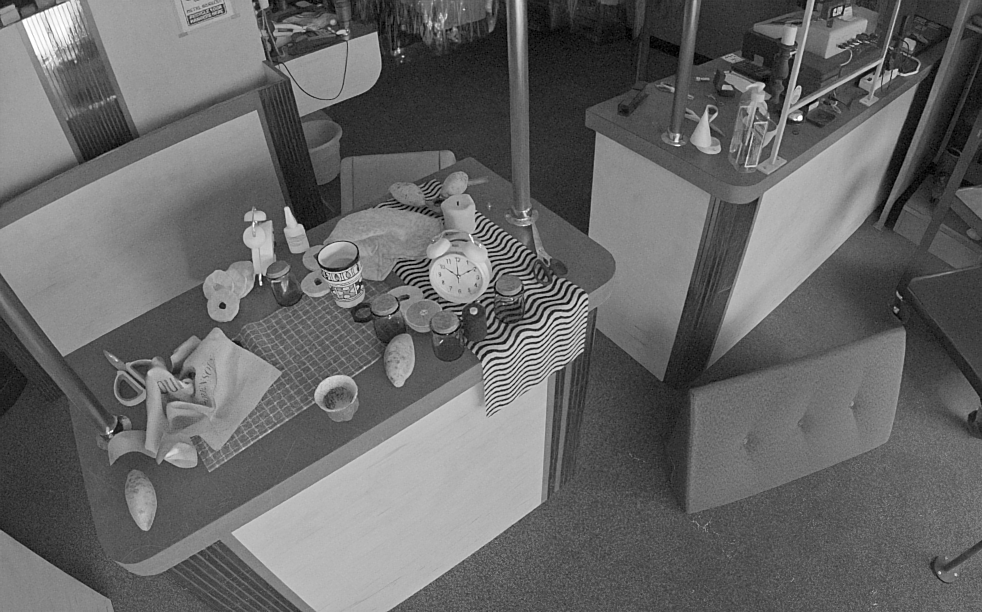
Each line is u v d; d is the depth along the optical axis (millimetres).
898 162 2642
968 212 1690
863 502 1646
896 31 1917
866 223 2694
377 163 1686
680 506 1719
